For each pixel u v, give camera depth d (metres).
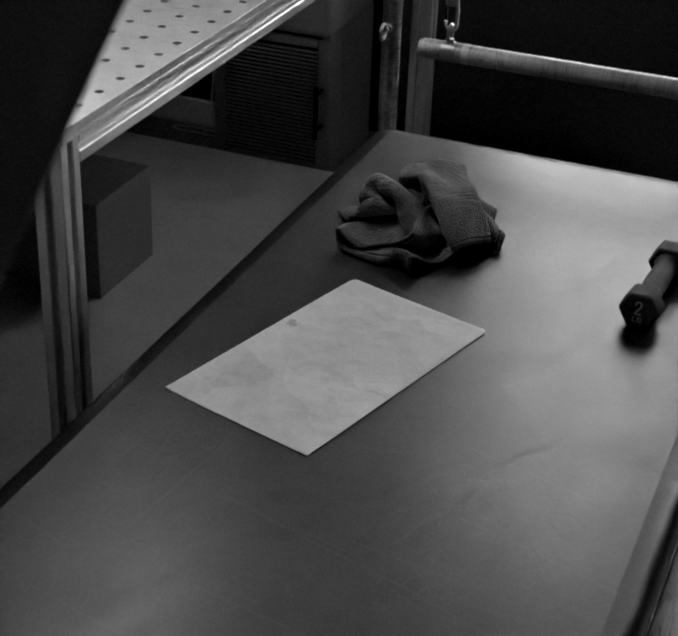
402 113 3.876
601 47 3.593
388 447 1.615
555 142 3.749
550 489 1.557
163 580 1.407
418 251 2.003
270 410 1.669
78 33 0.292
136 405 1.670
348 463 1.586
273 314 1.864
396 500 1.531
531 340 1.829
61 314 1.865
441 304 1.902
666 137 3.632
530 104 3.729
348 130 3.692
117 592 1.389
